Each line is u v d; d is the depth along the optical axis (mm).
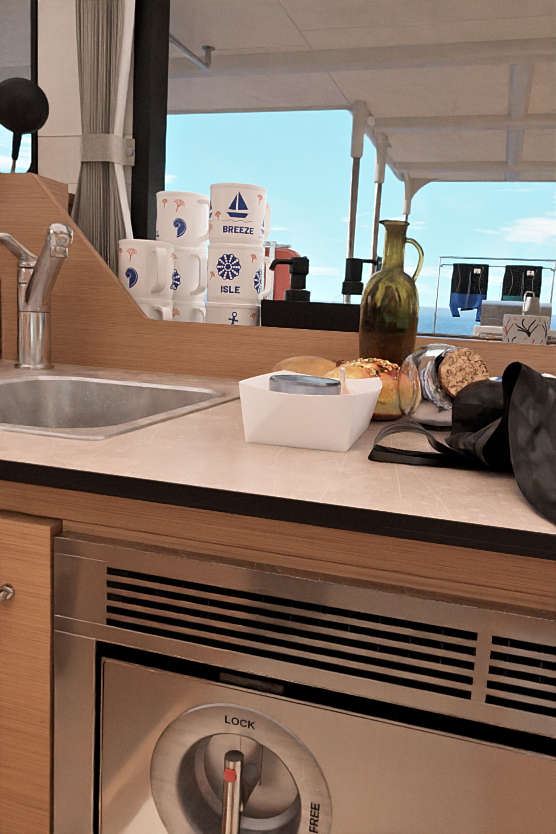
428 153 4500
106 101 1222
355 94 3367
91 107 1219
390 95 3352
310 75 3130
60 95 1280
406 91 3279
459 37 2615
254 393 532
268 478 440
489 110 3505
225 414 688
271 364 982
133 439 539
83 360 1070
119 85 1203
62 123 1286
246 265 1040
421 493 423
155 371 1037
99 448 500
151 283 1061
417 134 4044
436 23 2501
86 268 1048
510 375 469
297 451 528
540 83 3068
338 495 408
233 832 433
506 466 475
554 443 444
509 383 468
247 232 1033
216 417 667
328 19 2518
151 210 1268
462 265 7186
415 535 377
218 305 1049
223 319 1050
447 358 601
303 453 522
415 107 3523
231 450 519
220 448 524
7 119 1059
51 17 1264
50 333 1017
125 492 427
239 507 405
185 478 428
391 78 3110
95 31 1199
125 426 576
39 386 903
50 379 912
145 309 1065
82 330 1064
